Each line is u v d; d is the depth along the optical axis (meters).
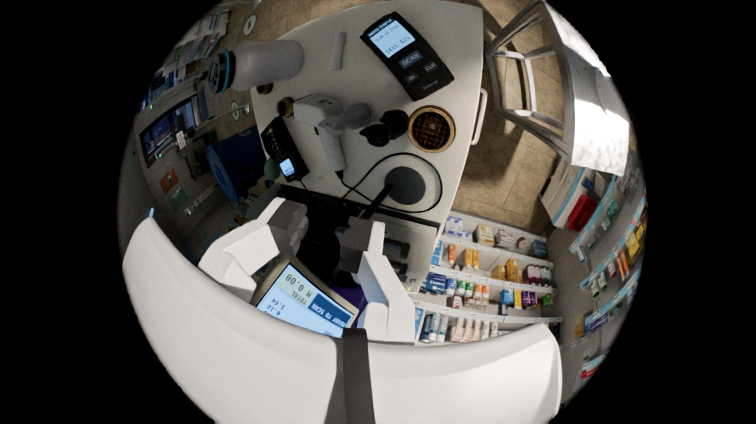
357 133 0.308
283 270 0.307
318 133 0.297
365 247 0.054
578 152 0.153
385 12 0.125
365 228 0.061
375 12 0.128
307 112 0.239
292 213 0.057
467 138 0.239
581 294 0.399
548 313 0.681
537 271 0.861
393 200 0.389
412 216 0.395
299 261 0.343
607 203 0.230
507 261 1.008
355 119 0.237
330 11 0.546
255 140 1.190
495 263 1.076
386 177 0.343
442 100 0.214
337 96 0.264
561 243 0.814
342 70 0.224
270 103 0.311
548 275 0.814
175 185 1.735
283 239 0.055
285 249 0.060
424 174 0.317
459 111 0.215
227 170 0.939
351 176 0.387
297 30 0.162
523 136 0.795
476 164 1.103
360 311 0.631
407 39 0.144
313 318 0.345
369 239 0.059
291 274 0.321
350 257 0.057
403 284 0.339
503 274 0.993
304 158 0.401
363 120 0.256
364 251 0.053
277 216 0.054
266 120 0.353
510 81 0.600
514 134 0.824
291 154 0.367
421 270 0.295
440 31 0.131
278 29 0.652
